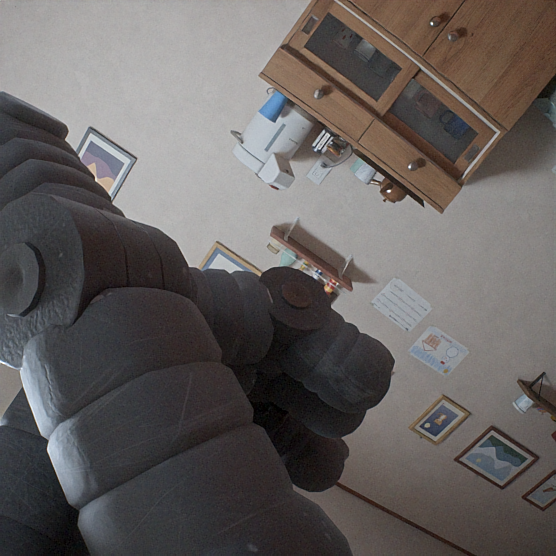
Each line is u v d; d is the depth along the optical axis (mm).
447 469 2509
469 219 2004
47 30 1821
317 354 64
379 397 65
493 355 2234
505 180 1932
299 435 83
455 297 2138
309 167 1971
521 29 1374
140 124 1946
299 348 65
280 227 2072
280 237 1975
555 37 1373
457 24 1385
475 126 1536
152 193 2052
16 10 1795
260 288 65
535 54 1397
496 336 2197
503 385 2293
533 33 1375
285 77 1481
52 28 1817
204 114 1918
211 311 60
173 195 2049
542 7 1344
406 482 2557
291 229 2022
